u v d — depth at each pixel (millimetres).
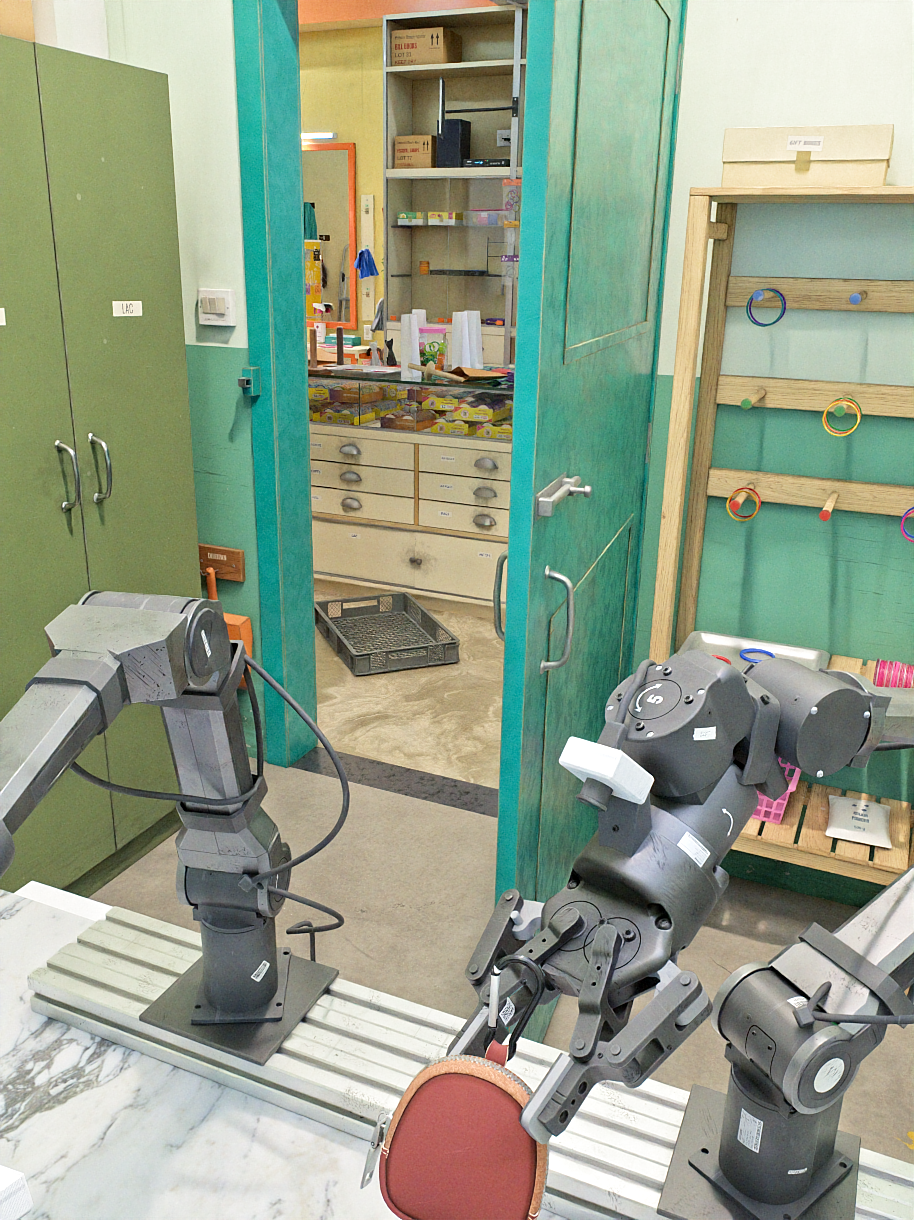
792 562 2262
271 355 2643
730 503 2047
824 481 2154
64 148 1982
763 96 2022
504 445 3982
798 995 709
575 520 1665
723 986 727
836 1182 742
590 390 1649
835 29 1940
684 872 543
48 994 941
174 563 2476
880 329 2056
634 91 1682
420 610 4140
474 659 3867
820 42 1956
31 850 2185
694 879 544
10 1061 901
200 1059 885
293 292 2689
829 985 701
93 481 2187
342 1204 772
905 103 1928
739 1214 717
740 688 561
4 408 1945
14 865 2146
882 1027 693
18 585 2042
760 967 730
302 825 2735
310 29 6239
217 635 698
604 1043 502
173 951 982
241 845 829
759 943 2299
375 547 4381
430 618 4035
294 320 2713
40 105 1919
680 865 543
